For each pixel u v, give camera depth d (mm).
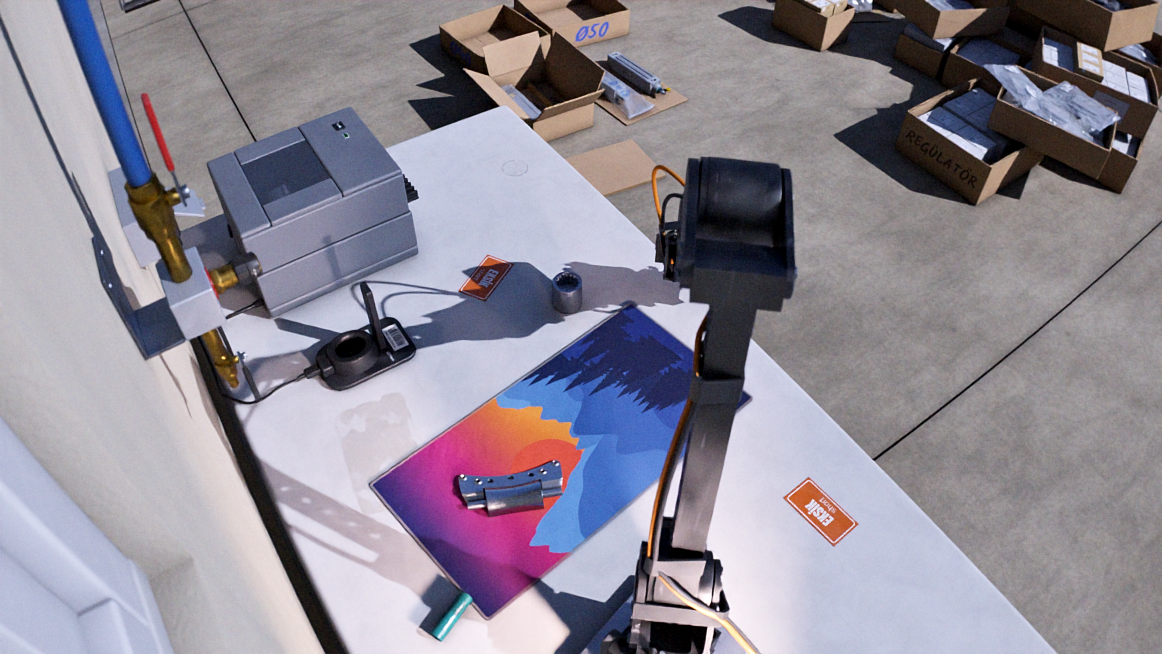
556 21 3375
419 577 968
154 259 939
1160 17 3933
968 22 3067
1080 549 1756
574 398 1151
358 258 1264
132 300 714
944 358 2164
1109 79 2709
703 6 3515
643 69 3013
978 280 2374
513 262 1335
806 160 2749
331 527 1009
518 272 1320
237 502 847
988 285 2360
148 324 654
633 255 1350
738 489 1058
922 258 2433
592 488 1055
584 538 1006
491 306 1270
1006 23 3290
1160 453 1936
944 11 2987
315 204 1147
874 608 942
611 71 3098
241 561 644
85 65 469
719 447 663
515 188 1463
